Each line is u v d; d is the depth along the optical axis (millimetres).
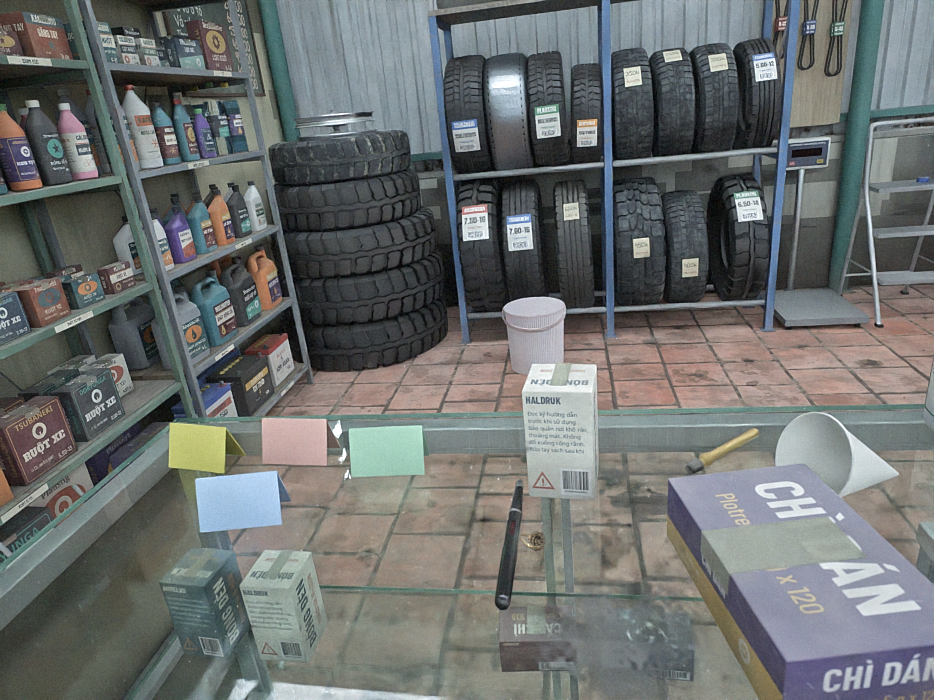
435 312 3668
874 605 324
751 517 398
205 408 2522
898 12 3513
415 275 3496
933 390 548
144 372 2414
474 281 3458
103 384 1965
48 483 1697
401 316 3516
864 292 3898
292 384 3181
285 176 3331
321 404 3165
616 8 3731
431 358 3598
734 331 3515
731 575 354
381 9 3906
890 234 3351
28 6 2207
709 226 3773
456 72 3221
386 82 4063
